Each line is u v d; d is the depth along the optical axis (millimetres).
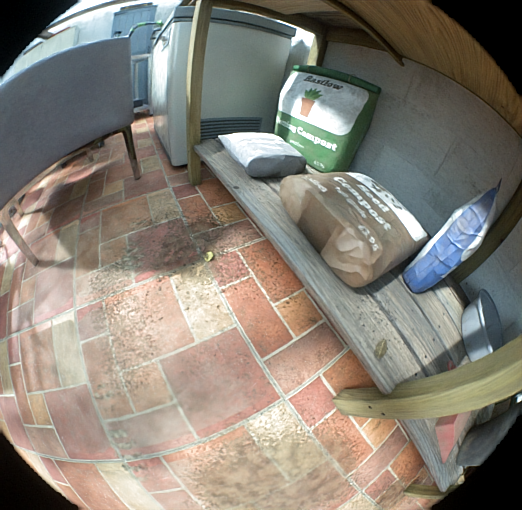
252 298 514
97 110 389
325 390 376
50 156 318
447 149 338
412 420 170
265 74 640
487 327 262
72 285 421
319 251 364
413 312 320
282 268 592
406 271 364
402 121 436
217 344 422
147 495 115
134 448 211
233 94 674
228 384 367
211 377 371
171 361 376
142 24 678
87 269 468
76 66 179
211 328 445
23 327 266
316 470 229
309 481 206
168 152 846
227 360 402
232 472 222
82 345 331
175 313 452
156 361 368
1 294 266
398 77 337
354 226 289
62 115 272
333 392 374
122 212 643
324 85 446
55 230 530
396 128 472
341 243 305
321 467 235
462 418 124
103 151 1015
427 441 125
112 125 493
